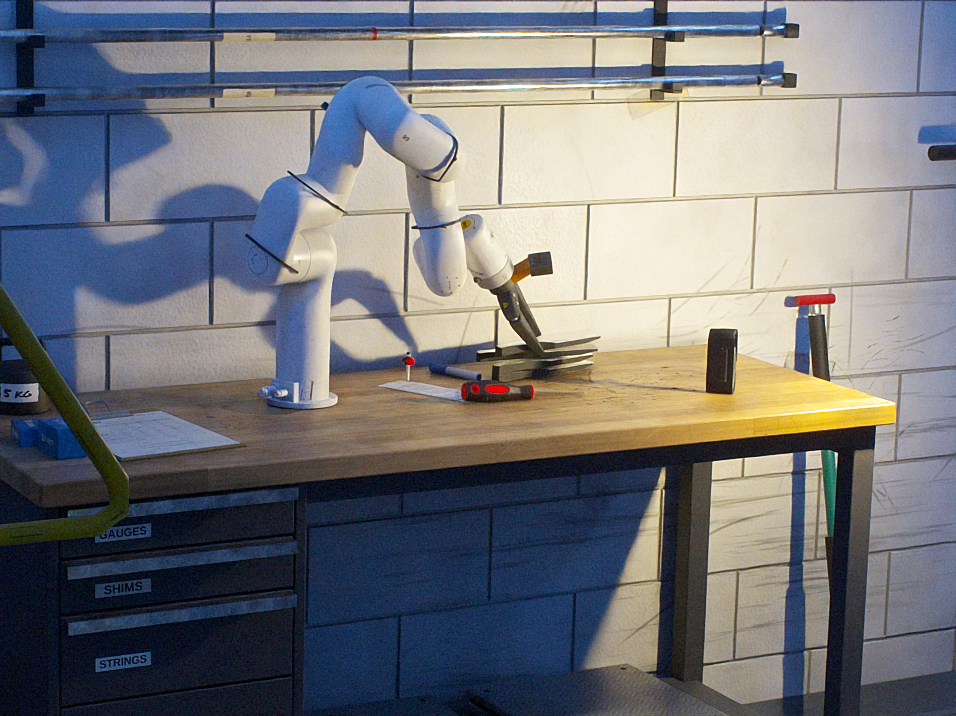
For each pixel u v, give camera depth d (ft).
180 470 12.706
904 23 16.930
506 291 14.863
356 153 13.884
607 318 16.229
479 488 16.003
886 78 16.943
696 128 16.286
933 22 17.045
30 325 14.360
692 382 15.281
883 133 17.017
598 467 14.044
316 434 13.598
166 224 14.645
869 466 14.951
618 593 16.671
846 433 14.842
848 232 17.030
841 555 15.053
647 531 16.691
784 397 14.909
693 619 16.701
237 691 13.157
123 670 12.820
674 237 16.361
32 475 12.519
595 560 16.534
